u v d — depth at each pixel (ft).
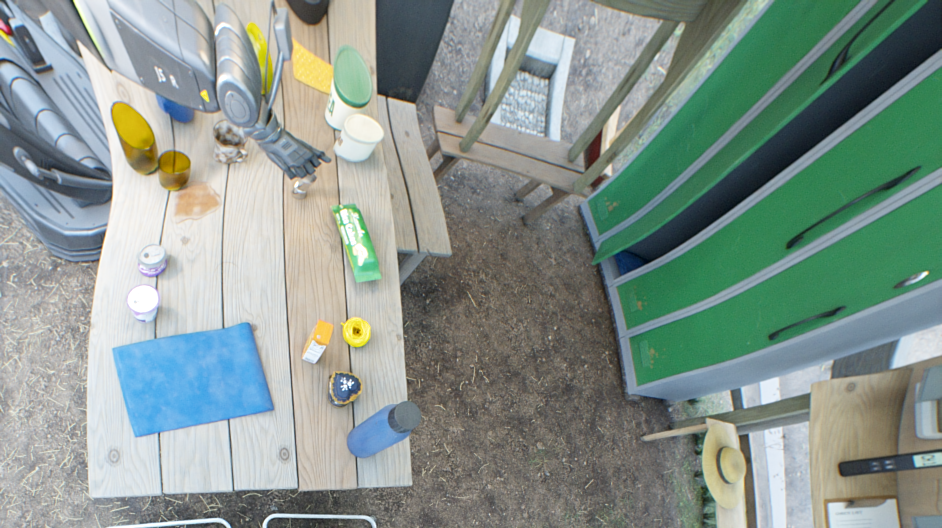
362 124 3.477
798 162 5.231
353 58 3.464
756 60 5.762
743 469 6.180
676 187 6.036
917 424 5.208
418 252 5.137
